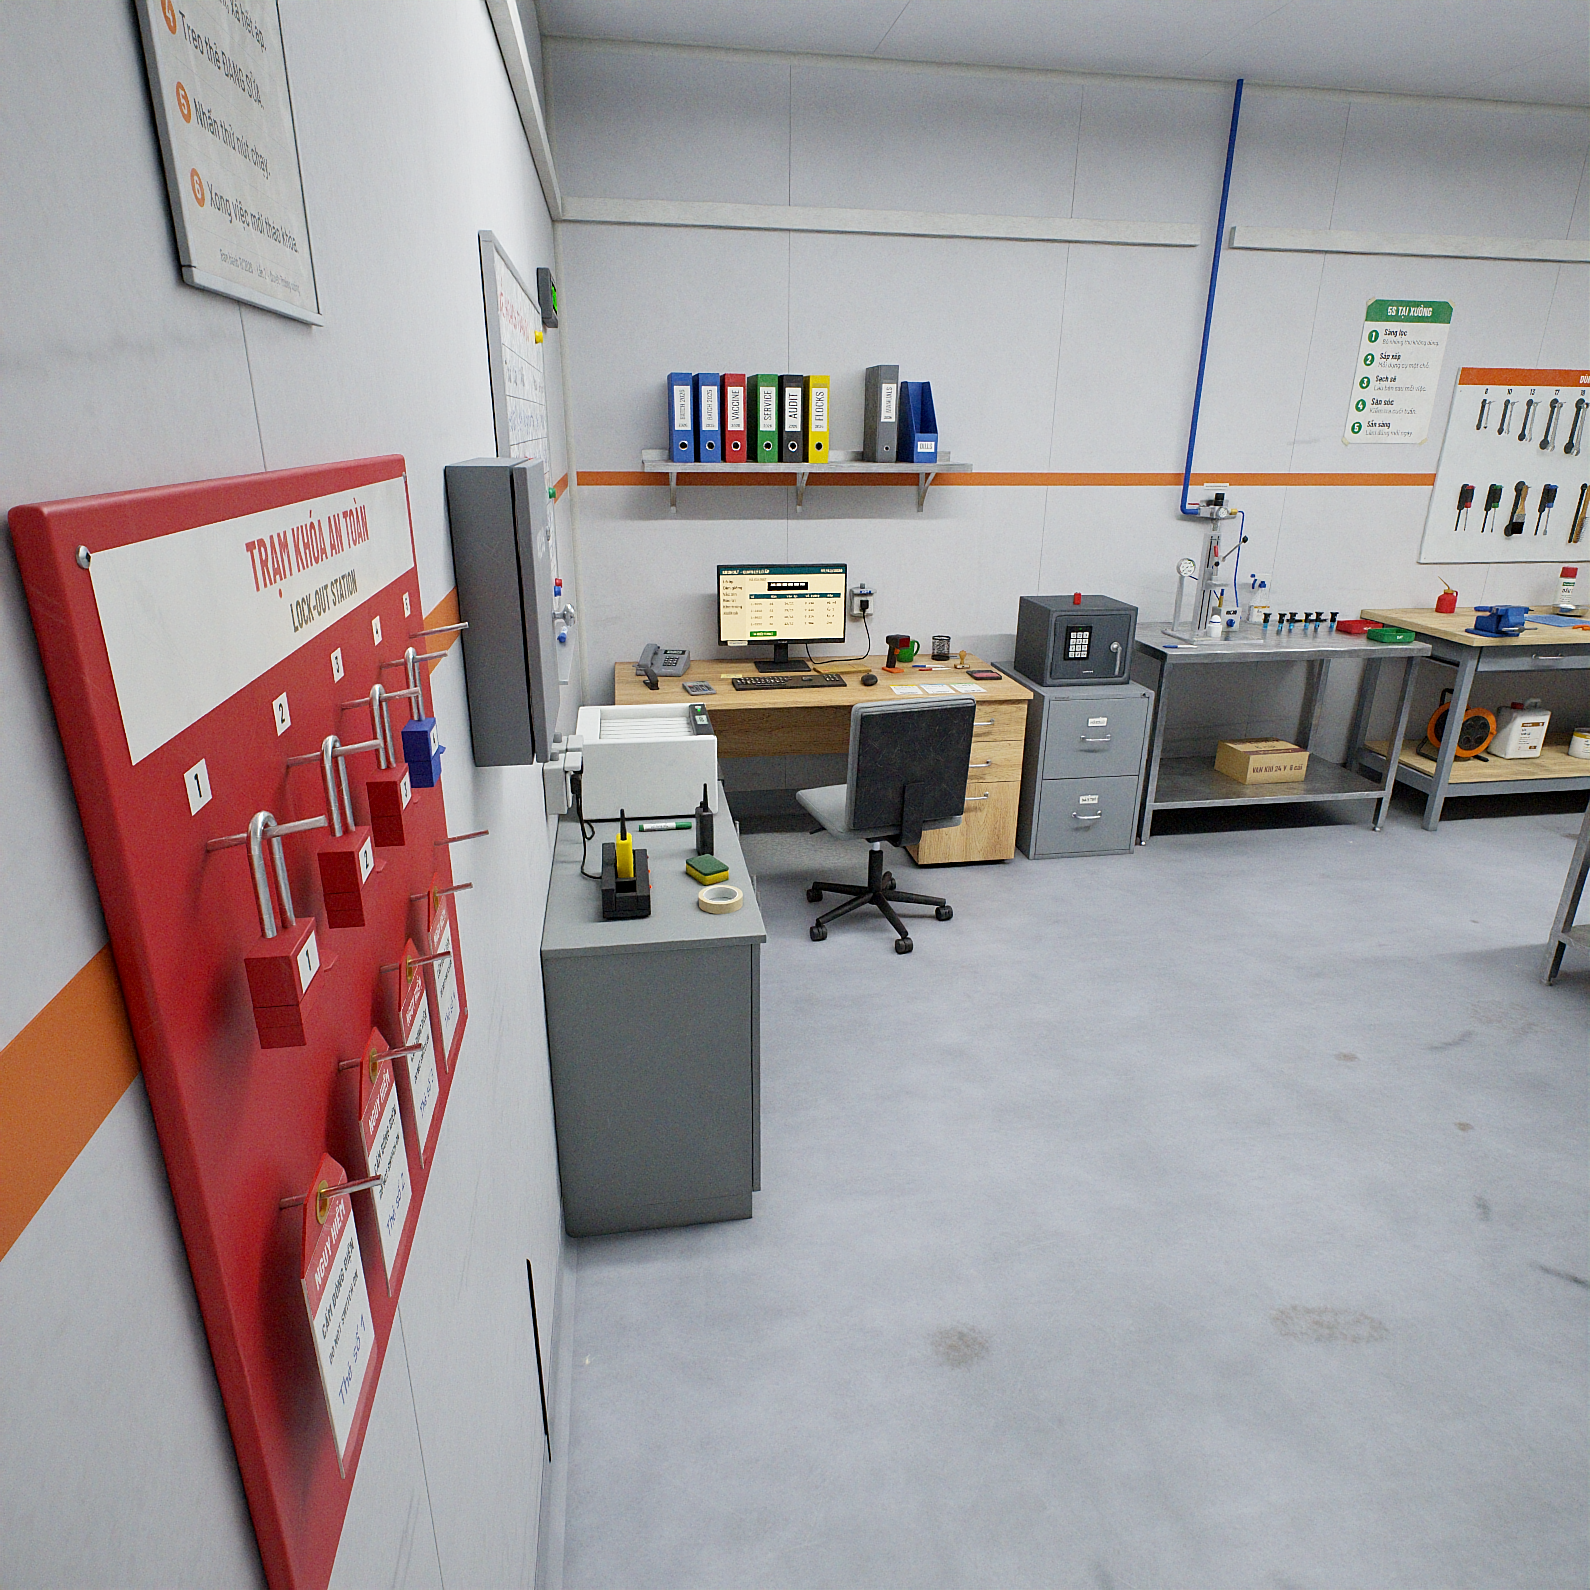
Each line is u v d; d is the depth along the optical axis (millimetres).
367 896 564
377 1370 654
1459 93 4126
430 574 1042
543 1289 1780
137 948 372
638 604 4323
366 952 675
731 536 4292
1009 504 4441
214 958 433
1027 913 3795
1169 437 4459
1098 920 3746
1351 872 4174
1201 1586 1593
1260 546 4700
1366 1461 1788
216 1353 437
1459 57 3730
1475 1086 2816
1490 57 3727
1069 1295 2125
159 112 441
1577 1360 1987
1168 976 3367
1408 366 4526
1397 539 4803
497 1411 1215
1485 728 4698
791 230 3941
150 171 440
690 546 4278
